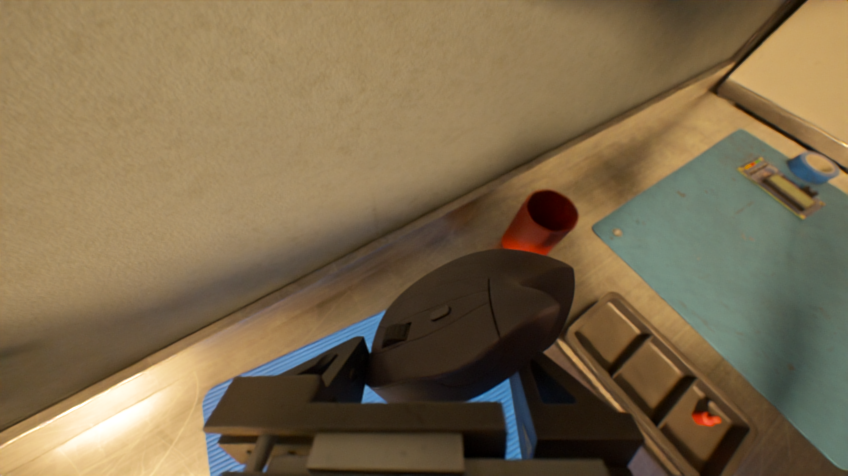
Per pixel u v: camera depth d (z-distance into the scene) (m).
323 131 0.187
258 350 0.329
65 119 0.115
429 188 0.321
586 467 0.068
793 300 0.381
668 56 0.399
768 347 0.349
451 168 0.313
